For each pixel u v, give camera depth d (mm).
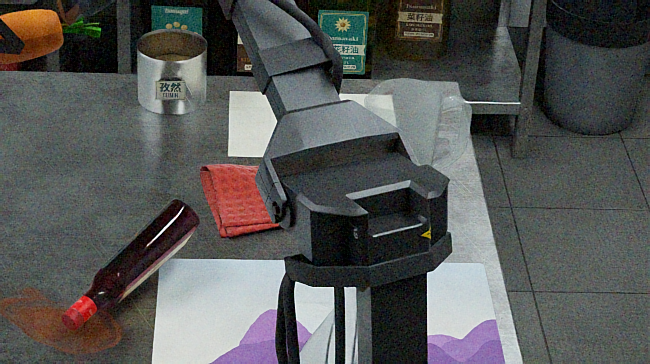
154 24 3269
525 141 3441
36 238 1629
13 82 1908
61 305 1533
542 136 3555
